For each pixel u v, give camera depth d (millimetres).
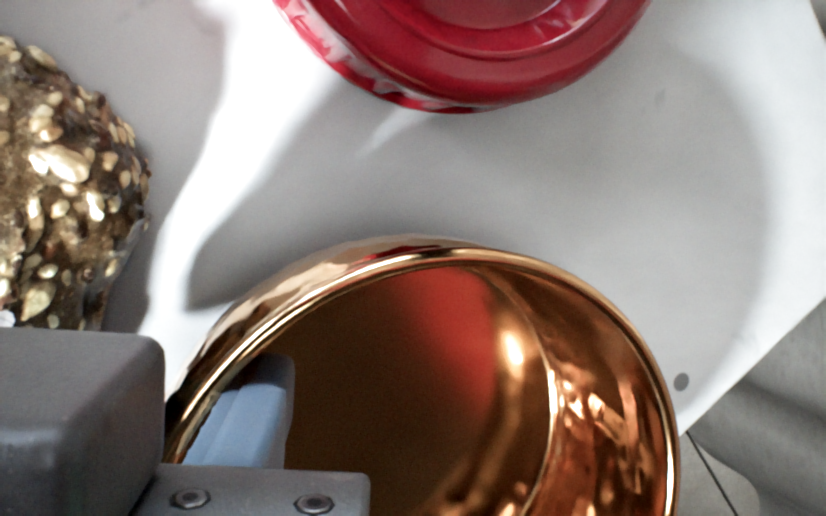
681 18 221
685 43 223
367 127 191
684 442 1234
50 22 162
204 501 87
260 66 180
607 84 215
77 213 149
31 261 145
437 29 172
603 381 204
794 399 807
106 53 167
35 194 142
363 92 190
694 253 236
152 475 88
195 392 138
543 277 160
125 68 169
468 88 172
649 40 218
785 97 240
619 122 219
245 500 88
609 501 206
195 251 181
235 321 157
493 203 208
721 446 1078
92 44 166
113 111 170
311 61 184
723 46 228
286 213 187
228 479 92
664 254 232
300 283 157
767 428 969
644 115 221
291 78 183
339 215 192
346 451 202
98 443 69
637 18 186
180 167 177
